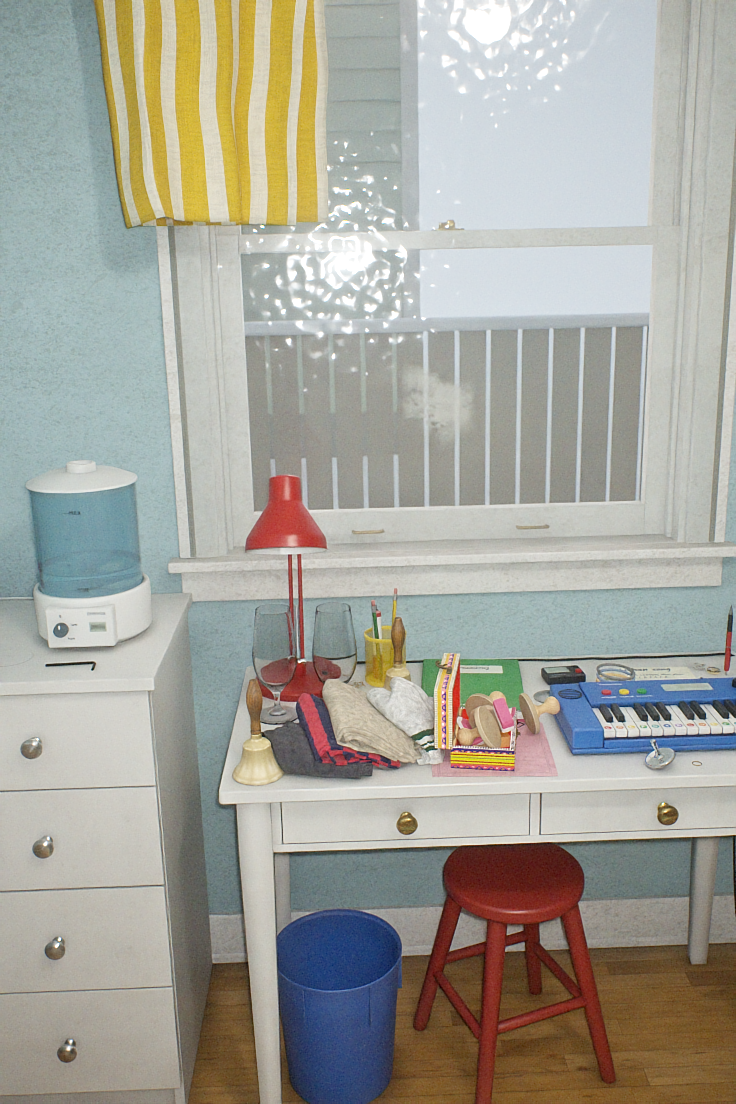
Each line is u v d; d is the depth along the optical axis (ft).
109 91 5.750
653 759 5.403
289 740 5.396
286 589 6.845
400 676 6.226
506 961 7.463
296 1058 6.182
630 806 5.479
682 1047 6.609
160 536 6.770
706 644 7.096
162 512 6.729
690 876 7.331
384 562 6.704
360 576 6.839
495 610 6.981
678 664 6.775
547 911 5.890
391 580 6.853
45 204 6.218
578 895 6.042
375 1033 6.088
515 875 6.225
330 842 5.485
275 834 5.458
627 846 7.481
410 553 6.762
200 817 7.119
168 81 5.666
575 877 6.174
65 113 6.091
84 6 5.948
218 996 7.168
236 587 6.830
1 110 6.075
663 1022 6.830
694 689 5.942
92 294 6.361
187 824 6.550
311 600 6.919
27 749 5.356
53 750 5.476
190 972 6.497
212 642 6.972
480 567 6.851
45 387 6.497
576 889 6.056
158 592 6.868
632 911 7.551
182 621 6.339
